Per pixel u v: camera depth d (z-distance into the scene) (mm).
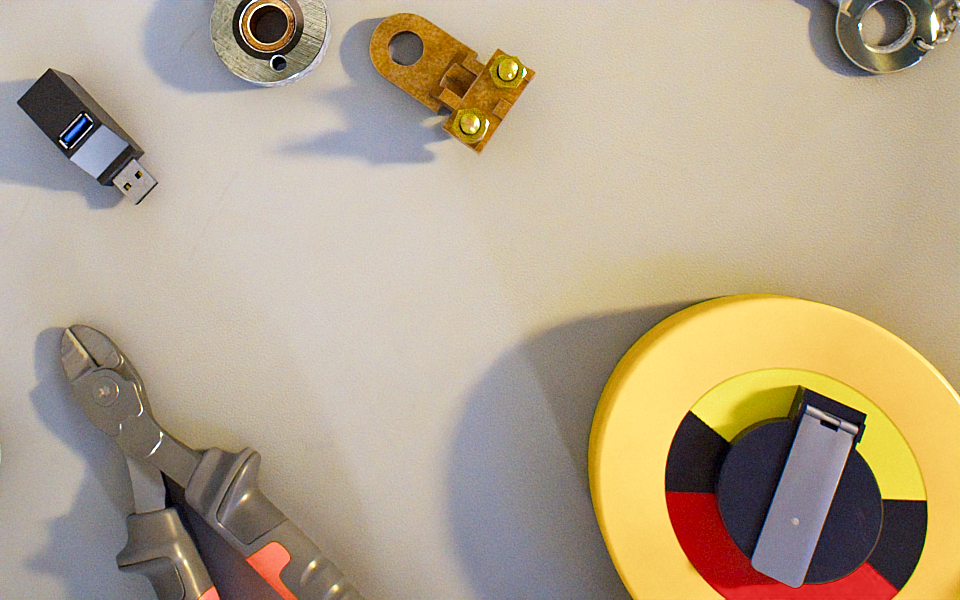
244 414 427
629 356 394
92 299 446
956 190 396
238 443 425
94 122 437
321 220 435
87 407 428
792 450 356
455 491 408
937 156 399
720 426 370
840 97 408
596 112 423
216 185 445
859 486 352
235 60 437
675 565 365
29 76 469
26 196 459
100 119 436
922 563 352
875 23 411
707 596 362
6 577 432
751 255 404
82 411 439
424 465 412
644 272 410
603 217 416
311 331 428
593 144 421
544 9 434
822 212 402
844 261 398
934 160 399
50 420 440
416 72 432
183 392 433
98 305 445
